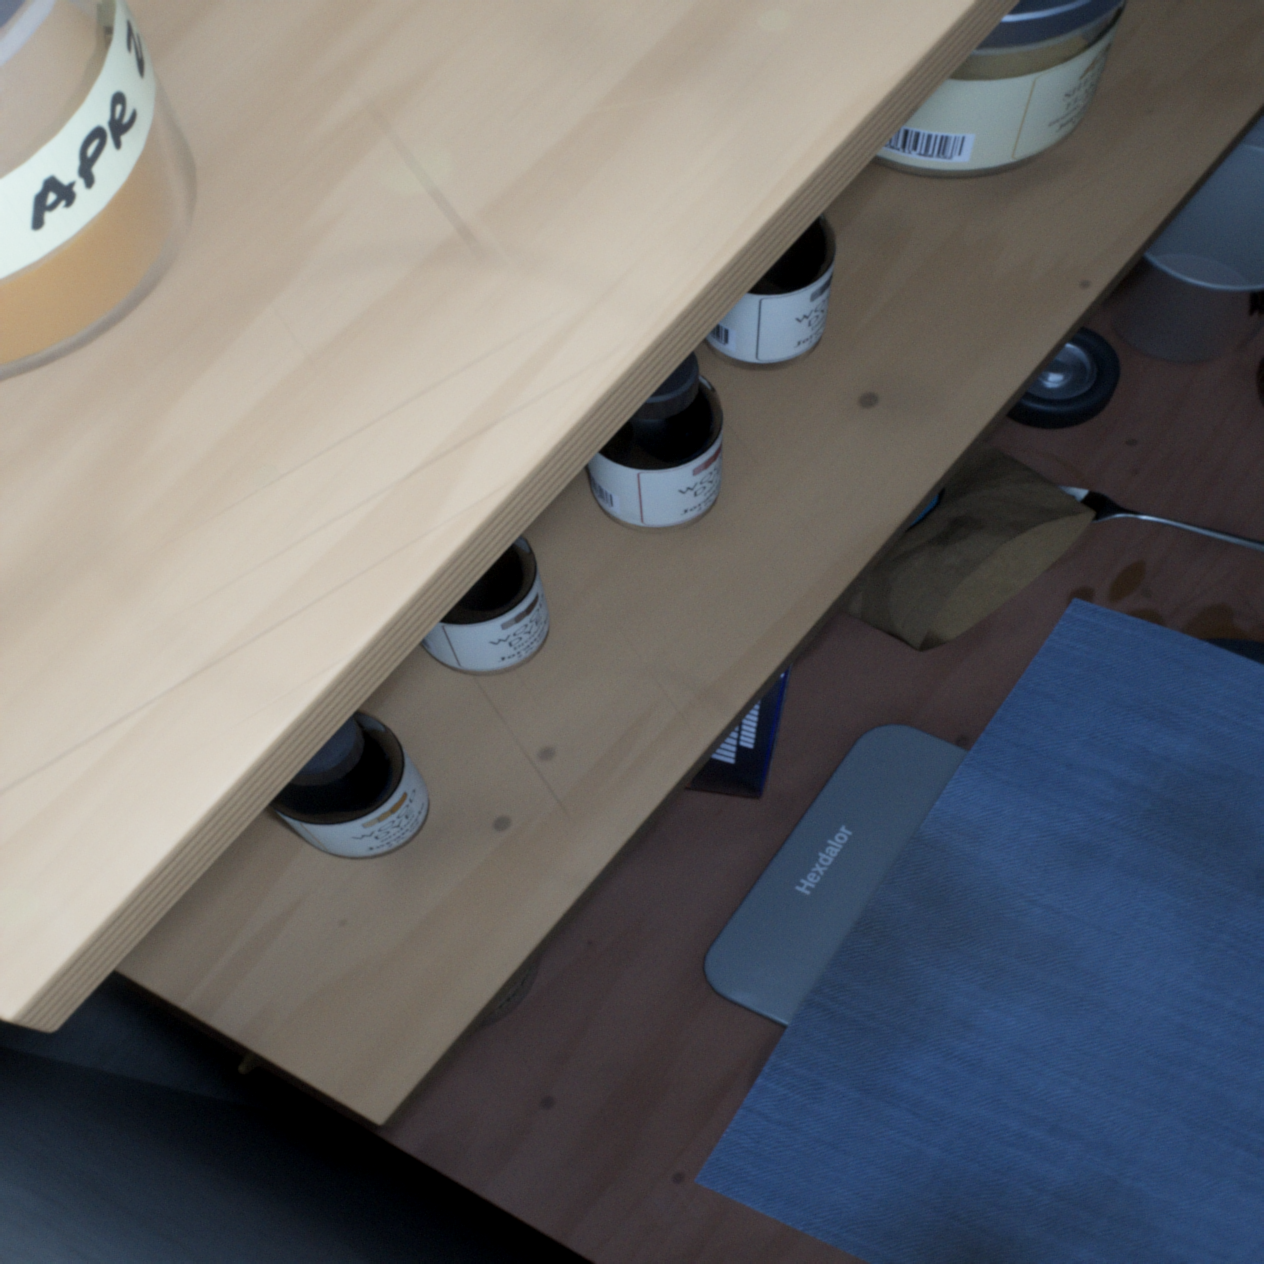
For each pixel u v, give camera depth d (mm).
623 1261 875
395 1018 554
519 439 280
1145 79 667
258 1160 1027
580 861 570
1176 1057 883
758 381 627
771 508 611
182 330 289
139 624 271
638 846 946
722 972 904
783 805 951
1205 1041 885
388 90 304
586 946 928
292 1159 1145
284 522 277
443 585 280
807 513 610
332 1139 1506
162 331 289
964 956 902
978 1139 874
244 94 304
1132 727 949
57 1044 939
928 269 641
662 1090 902
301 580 273
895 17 306
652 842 946
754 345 607
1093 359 993
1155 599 987
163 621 271
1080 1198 866
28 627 271
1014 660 976
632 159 298
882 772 938
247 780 266
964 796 930
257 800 275
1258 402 1027
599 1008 917
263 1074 1332
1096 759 942
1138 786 935
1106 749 944
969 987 897
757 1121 892
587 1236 879
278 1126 1329
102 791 262
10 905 257
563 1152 893
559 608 600
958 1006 894
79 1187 622
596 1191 886
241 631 270
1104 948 902
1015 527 957
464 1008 555
